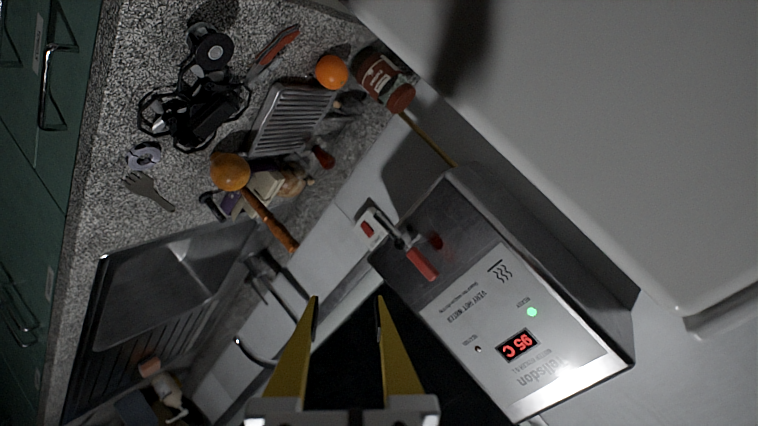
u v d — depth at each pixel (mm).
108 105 489
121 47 444
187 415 1960
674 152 177
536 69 198
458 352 770
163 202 715
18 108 677
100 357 1044
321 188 1091
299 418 156
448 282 743
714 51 161
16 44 619
